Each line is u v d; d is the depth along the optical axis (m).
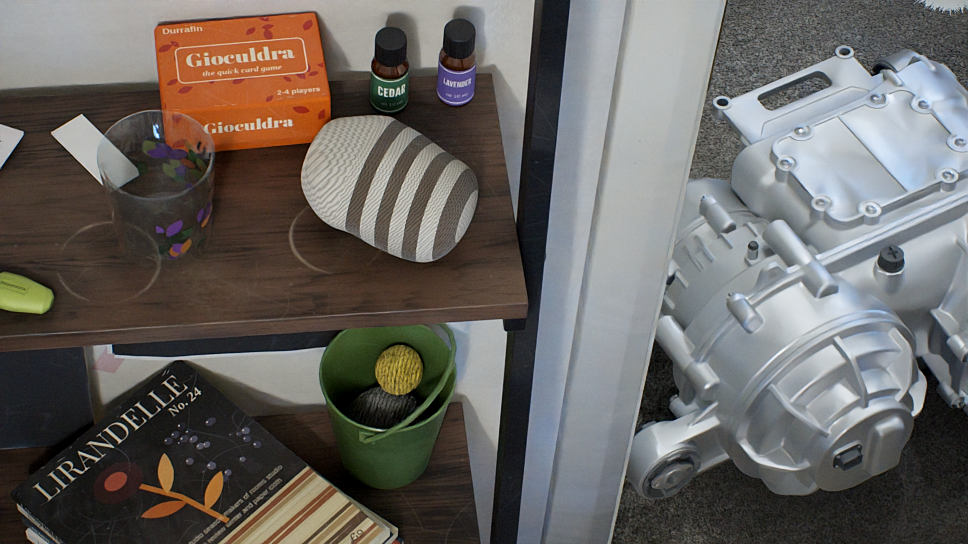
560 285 1.681
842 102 2.438
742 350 2.245
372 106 1.408
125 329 1.299
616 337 1.717
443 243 1.311
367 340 1.676
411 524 1.687
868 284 2.283
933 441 2.450
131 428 1.656
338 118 1.347
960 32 2.827
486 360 1.753
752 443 2.260
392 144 1.314
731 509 2.383
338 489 1.644
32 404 1.669
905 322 2.320
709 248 2.336
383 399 1.672
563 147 1.544
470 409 1.810
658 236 1.621
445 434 1.737
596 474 1.887
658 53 1.448
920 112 2.395
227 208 1.356
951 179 2.330
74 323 1.299
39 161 1.370
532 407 1.819
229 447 1.650
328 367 1.651
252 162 1.379
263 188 1.367
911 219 2.301
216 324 1.305
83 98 1.403
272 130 1.367
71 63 1.415
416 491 1.705
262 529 1.610
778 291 2.253
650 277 1.662
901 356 2.252
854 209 2.307
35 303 1.293
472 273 1.337
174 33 1.377
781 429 2.239
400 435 1.615
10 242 1.332
